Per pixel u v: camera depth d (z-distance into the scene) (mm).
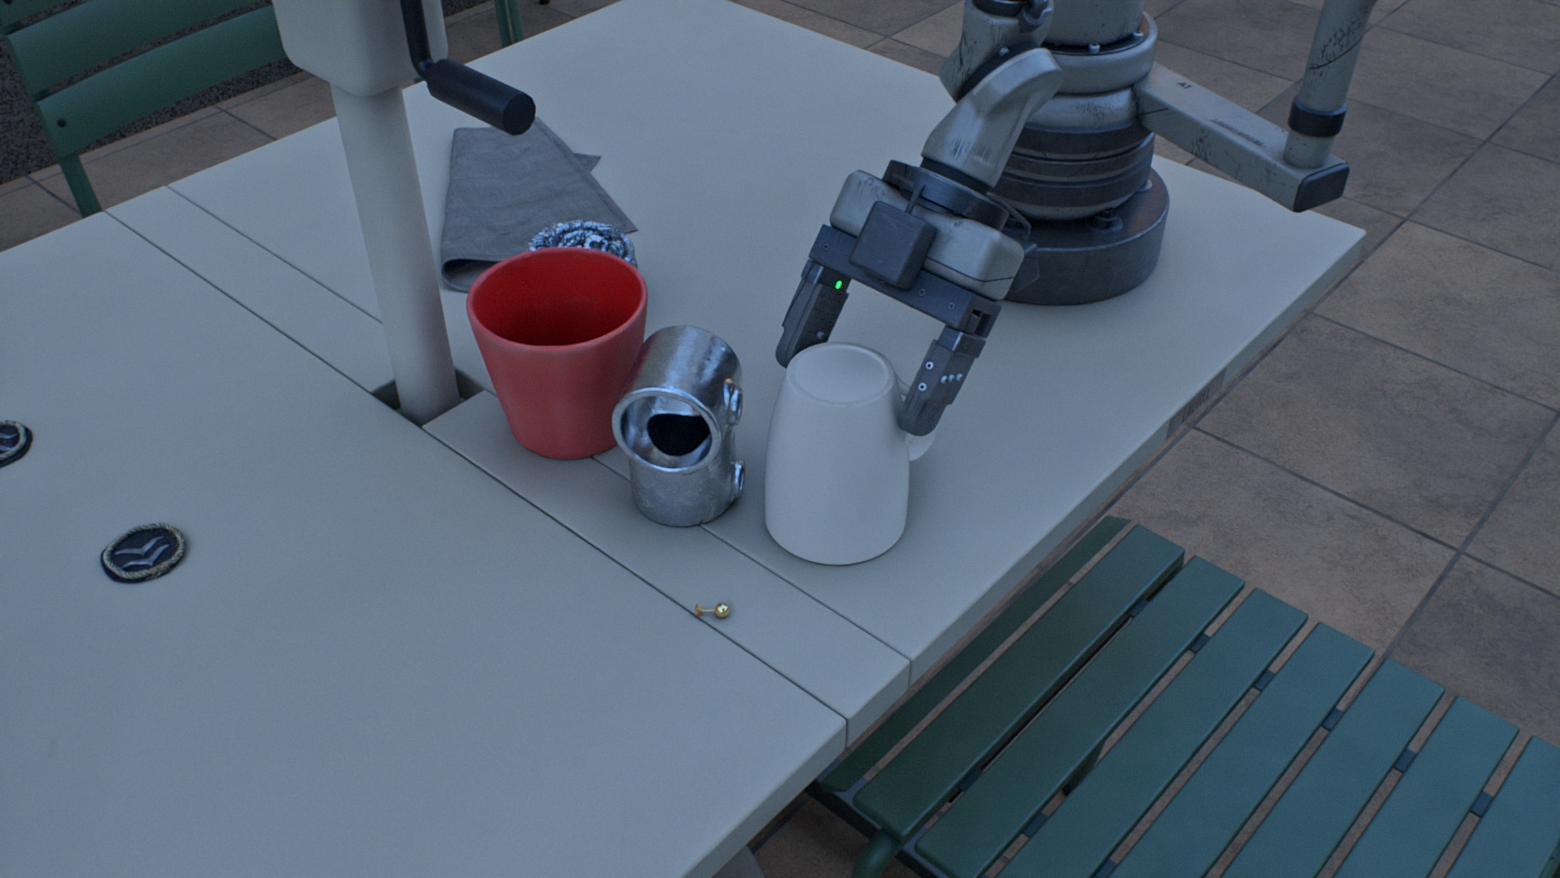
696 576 765
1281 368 2161
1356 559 1835
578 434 823
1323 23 775
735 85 1240
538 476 830
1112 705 1078
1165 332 945
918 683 1671
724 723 687
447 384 881
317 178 1110
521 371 784
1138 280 984
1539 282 2349
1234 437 2030
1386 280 2354
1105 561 1200
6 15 1292
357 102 746
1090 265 949
